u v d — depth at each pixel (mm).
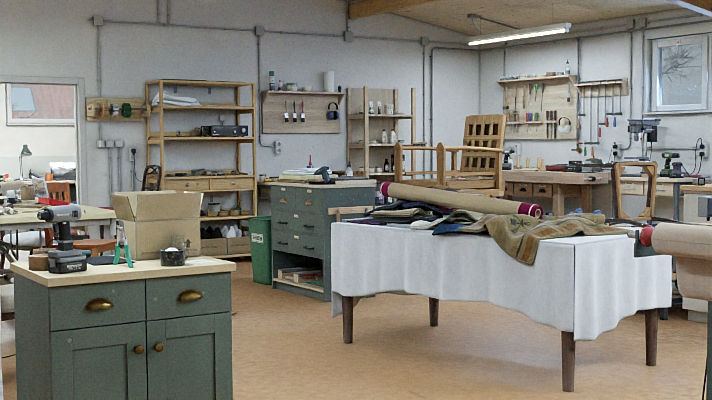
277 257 7917
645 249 3366
